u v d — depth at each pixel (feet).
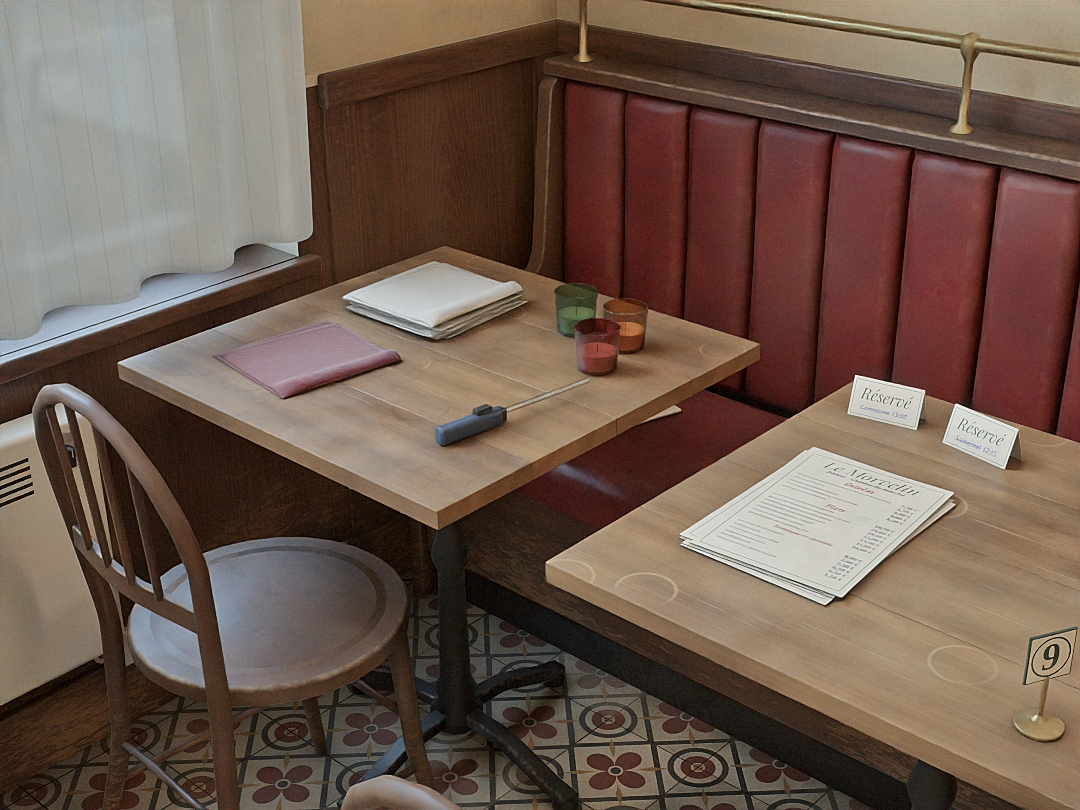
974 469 6.418
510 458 6.552
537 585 9.268
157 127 7.711
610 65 9.420
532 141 10.128
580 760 8.529
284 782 8.382
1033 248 7.745
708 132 8.905
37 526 7.677
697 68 9.223
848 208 8.413
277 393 7.170
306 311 8.122
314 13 8.455
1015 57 7.622
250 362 7.481
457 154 9.628
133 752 7.371
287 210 8.386
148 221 7.894
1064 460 6.484
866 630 5.335
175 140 7.732
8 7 6.969
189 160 7.771
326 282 9.101
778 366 9.129
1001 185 7.769
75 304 7.643
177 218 7.917
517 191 10.159
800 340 8.956
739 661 5.238
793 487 6.241
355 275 9.223
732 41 9.080
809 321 8.887
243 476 9.047
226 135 8.109
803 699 5.090
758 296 9.069
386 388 7.219
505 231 10.184
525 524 9.153
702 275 9.308
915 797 6.298
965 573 5.670
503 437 6.736
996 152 7.696
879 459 6.509
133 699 8.831
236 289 8.475
